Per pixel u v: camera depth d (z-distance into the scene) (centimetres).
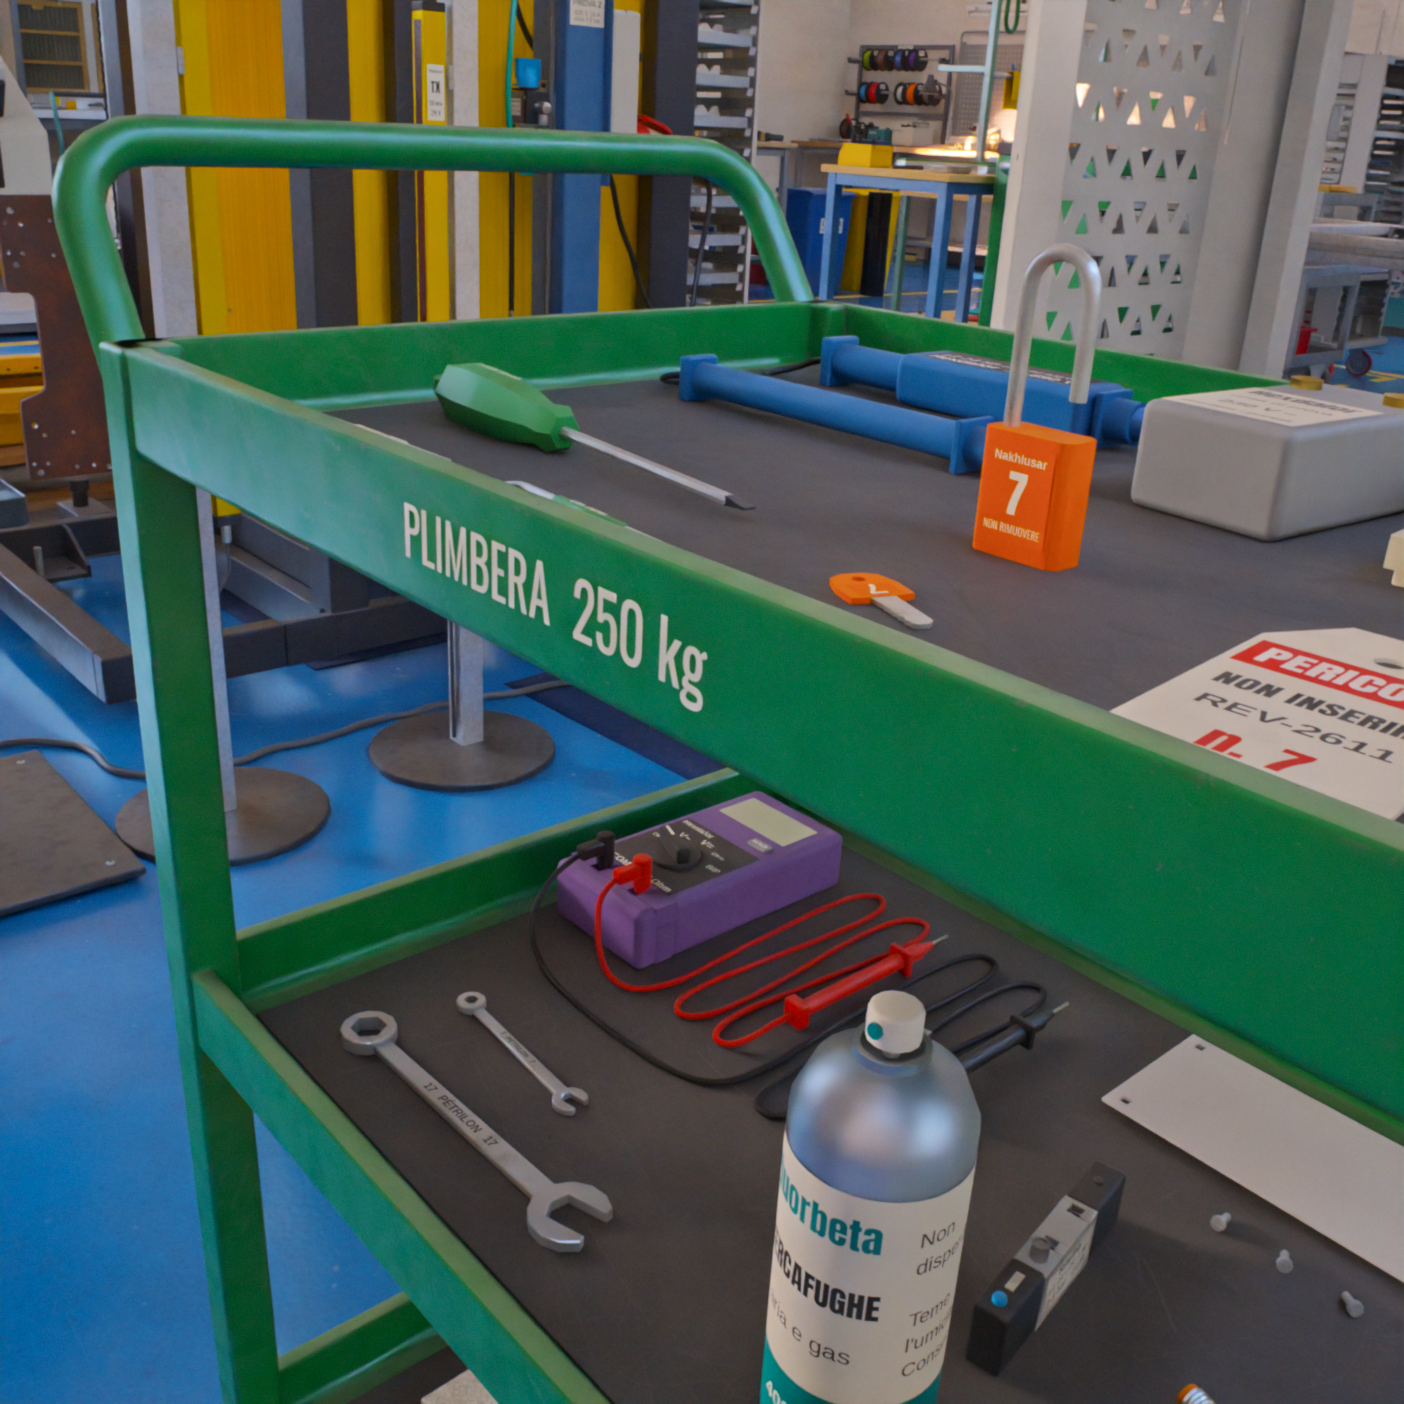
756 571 46.9
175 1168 134.3
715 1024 77.8
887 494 57.9
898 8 1154.9
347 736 229.2
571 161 83.8
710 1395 54.8
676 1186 65.7
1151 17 188.5
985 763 28.7
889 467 62.6
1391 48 874.6
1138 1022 80.0
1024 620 43.5
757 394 70.7
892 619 43.0
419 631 258.7
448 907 86.1
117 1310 118.0
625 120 234.9
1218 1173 68.3
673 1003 79.5
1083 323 46.2
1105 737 26.4
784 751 33.4
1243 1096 72.9
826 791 32.6
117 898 179.2
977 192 475.8
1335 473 54.5
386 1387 92.6
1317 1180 67.1
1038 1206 65.6
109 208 597.9
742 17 325.6
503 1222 63.0
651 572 35.8
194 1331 116.4
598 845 84.5
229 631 235.0
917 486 59.5
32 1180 131.6
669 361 83.8
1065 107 162.0
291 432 50.1
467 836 199.6
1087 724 26.8
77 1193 130.4
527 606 40.6
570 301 241.2
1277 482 52.7
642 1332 57.6
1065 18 159.4
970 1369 56.6
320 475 49.0
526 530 39.8
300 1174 134.6
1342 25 197.5
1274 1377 56.8
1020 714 27.7
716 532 51.1
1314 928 23.9
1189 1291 61.1
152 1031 154.0
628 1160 67.2
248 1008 77.3
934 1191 45.2
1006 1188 66.7
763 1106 71.5
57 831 189.8
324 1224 128.7
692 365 74.1
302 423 49.2
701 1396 54.8
